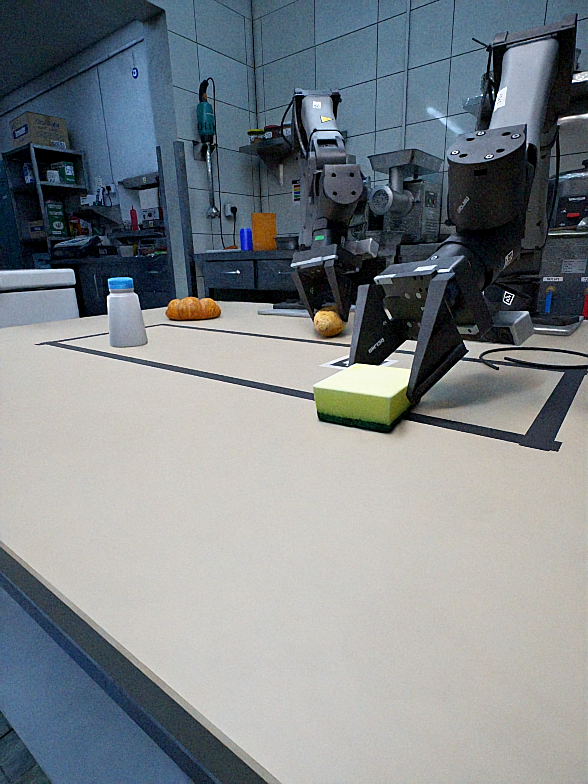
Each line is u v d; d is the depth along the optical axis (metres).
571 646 0.156
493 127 0.484
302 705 0.138
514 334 0.412
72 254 3.758
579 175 1.565
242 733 0.130
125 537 0.225
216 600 0.182
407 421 0.369
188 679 0.148
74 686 0.690
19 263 4.490
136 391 0.476
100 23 3.352
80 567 0.203
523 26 1.932
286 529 0.227
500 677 0.145
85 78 3.845
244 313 1.117
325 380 0.382
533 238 0.722
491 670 0.148
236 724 0.133
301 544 0.215
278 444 0.331
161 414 0.402
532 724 0.131
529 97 0.480
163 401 0.439
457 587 0.185
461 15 2.060
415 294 0.390
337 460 0.302
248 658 0.155
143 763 0.582
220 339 0.767
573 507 0.239
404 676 0.147
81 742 0.610
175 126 2.434
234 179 2.817
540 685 0.142
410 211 2.128
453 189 0.385
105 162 3.974
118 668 0.166
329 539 0.218
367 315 0.438
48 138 3.916
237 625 0.169
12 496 0.268
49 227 4.035
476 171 0.373
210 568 0.200
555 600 0.176
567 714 0.133
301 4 2.510
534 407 0.393
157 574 0.198
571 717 0.132
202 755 0.140
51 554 0.213
